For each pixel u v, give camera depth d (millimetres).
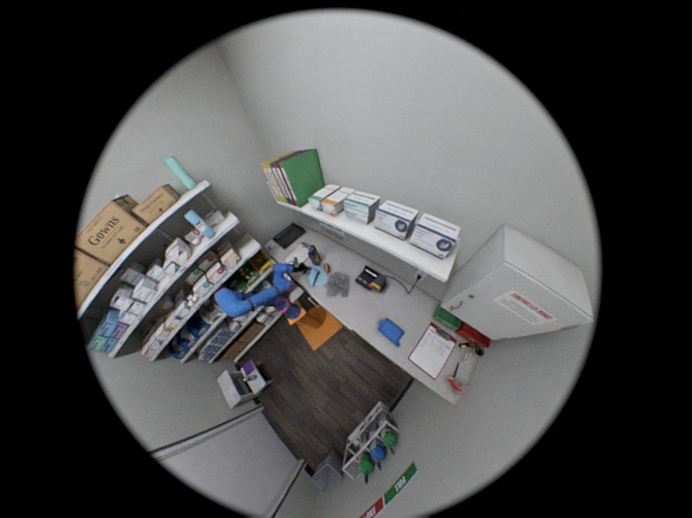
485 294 349
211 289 930
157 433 342
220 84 453
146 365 593
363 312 948
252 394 1188
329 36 190
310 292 1108
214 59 328
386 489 361
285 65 321
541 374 239
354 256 1237
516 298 265
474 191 339
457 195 392
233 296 669
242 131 756
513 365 376
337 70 281
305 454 939
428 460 372
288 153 736
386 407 1134
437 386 601
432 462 348
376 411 1090
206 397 849
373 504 311
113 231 319
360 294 1028
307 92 400
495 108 155
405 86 239
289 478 654
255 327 1633
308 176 720
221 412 838
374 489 401
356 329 891
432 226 421
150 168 460
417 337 786
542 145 132
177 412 547
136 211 380
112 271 349
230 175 894
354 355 1524
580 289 147
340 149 571
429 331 785
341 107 397
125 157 323
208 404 807
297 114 523
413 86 229
